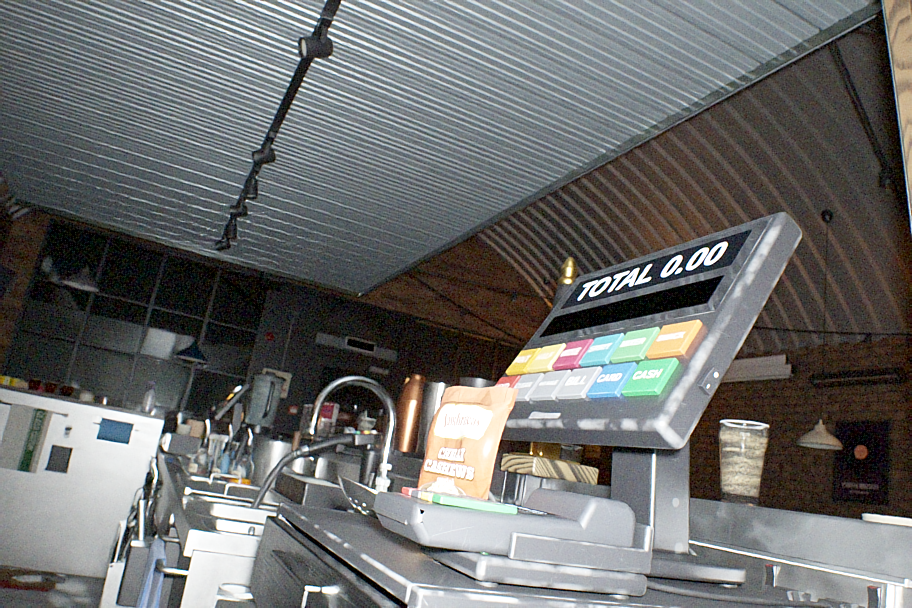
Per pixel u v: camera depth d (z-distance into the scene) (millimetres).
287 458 1680
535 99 2176
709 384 524
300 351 7376
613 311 723
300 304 7458
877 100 4161
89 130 3016
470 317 8318
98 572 4037
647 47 1824
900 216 4620
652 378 549
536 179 2748
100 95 2656
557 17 1772
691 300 610
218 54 2225
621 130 2267
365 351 7616
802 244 5369
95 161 3390
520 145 2502
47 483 3998
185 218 4085
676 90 1992
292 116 2573
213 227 4174
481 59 2015
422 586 360
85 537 4038
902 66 680
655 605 432
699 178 5597
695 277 639
